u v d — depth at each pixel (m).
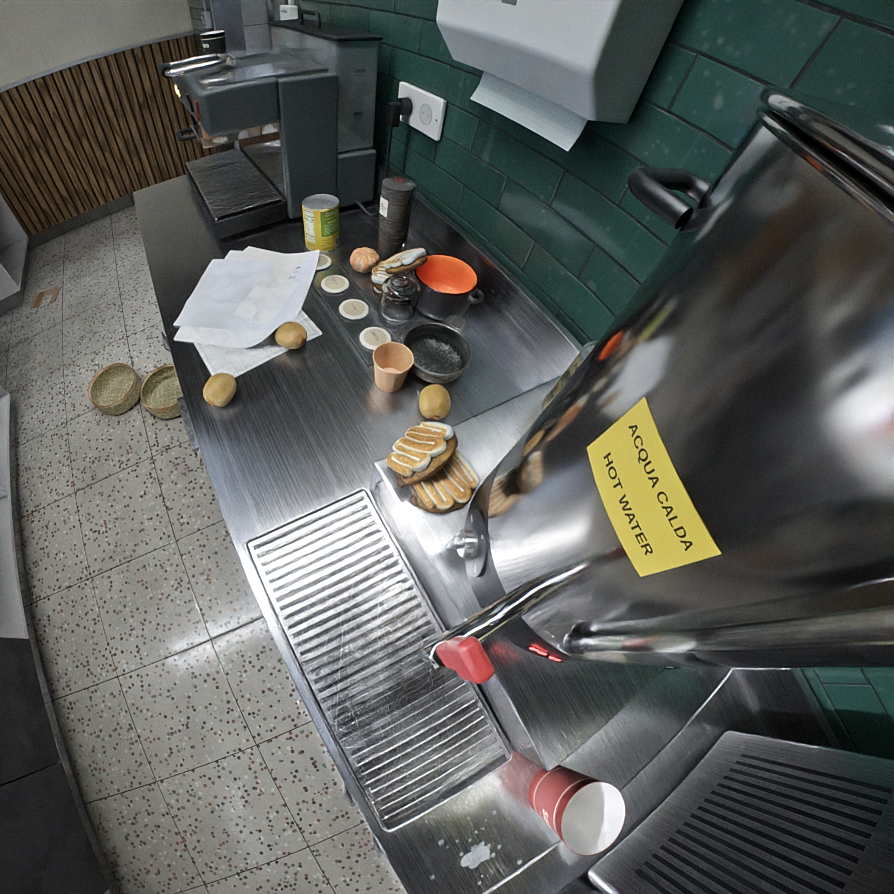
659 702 0.393
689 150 0.272
